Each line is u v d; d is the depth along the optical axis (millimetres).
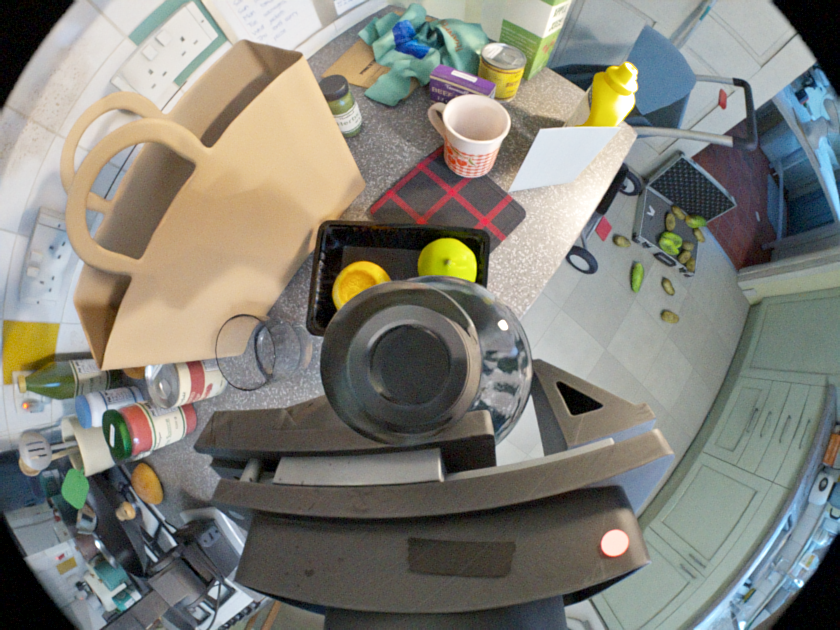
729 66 364
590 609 854
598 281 1272
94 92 127
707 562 535
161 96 241
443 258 306
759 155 1249
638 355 1245
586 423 80
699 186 979
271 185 238
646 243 1211
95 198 139
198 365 328
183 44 188
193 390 311
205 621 384
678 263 1190
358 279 351
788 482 380
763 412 749
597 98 247
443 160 389
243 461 74
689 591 492
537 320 1275
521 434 1252
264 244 289
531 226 383
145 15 105
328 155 278
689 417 1208
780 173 1039
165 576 184
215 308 276
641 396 1233
